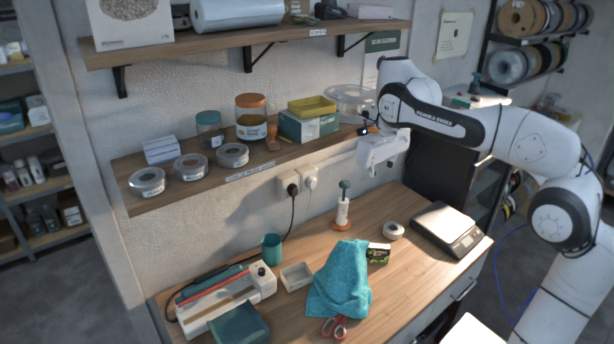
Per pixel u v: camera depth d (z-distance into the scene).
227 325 0.911
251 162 0.834
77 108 0.720
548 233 0.534
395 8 1.249
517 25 1.650
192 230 1.084
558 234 0.520
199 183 0.749
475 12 1.615
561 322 0.597
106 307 1.922
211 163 0.825
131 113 0.817
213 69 0.909
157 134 0.883
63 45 0.664
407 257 1.218
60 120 0.707
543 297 0.632
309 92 1.158
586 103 2.600
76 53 0.686
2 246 2.050
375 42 1.250
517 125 0.592
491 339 1.036
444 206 1.411
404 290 1.089
